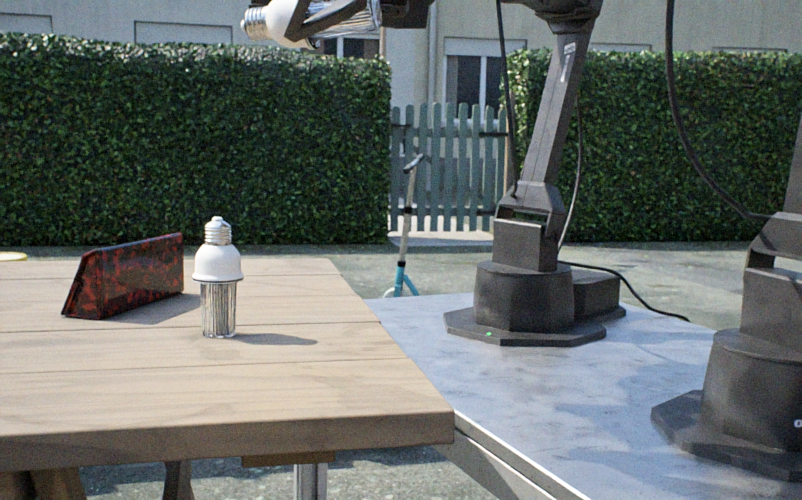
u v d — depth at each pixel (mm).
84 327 880
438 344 1059
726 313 4683
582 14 1112
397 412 640
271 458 653
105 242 6664
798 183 744
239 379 713
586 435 755
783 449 707
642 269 6107
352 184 6948
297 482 1306
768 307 756
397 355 799
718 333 786
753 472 684
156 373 725
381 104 6875
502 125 7418
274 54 6708
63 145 6459
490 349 1040
